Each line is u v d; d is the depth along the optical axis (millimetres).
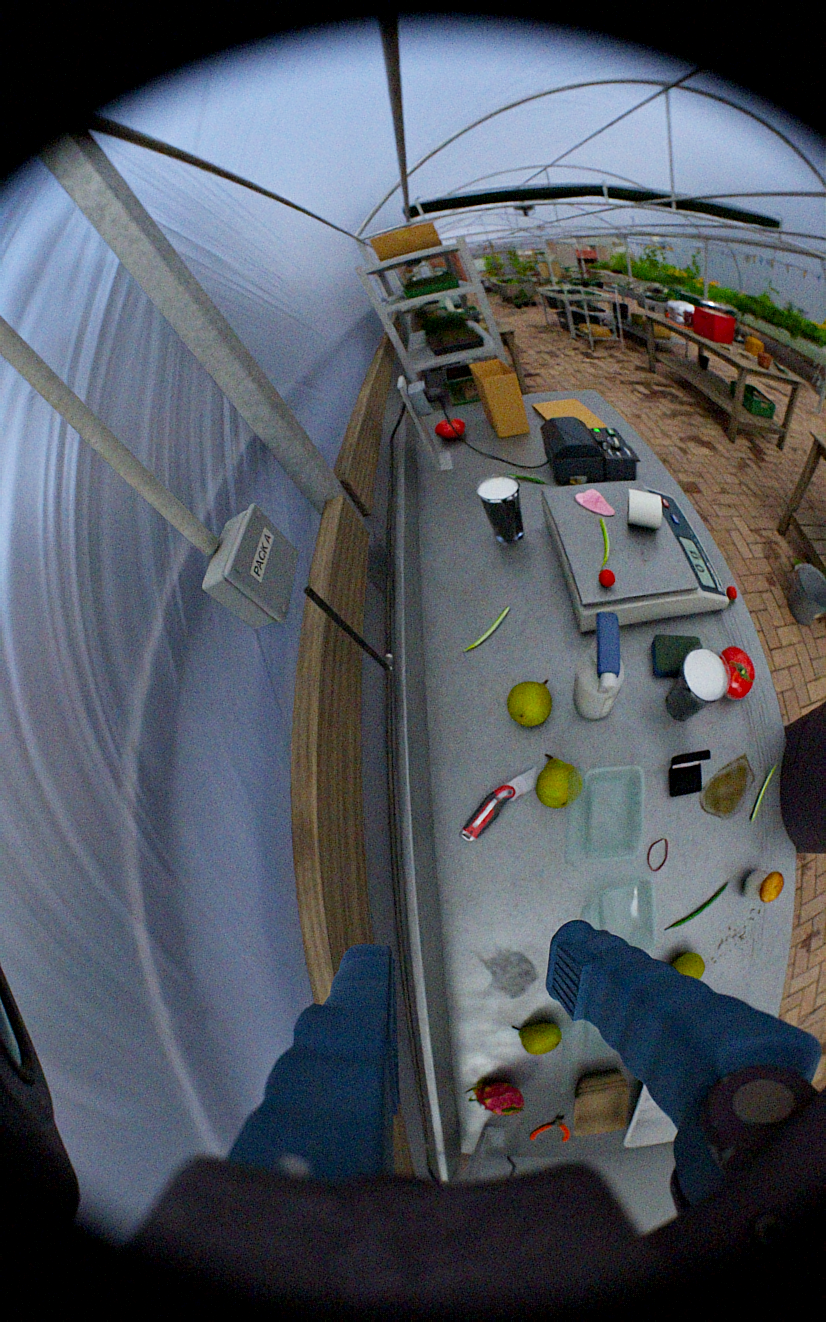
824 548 995
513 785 555
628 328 2540
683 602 521
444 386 1696
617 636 371
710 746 481
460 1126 263
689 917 375
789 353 2018
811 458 762
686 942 360
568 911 462
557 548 653
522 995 413
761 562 1359
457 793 590
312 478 523
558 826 523
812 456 747
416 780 545
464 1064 360
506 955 457
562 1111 239
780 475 1460
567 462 693
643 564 531
